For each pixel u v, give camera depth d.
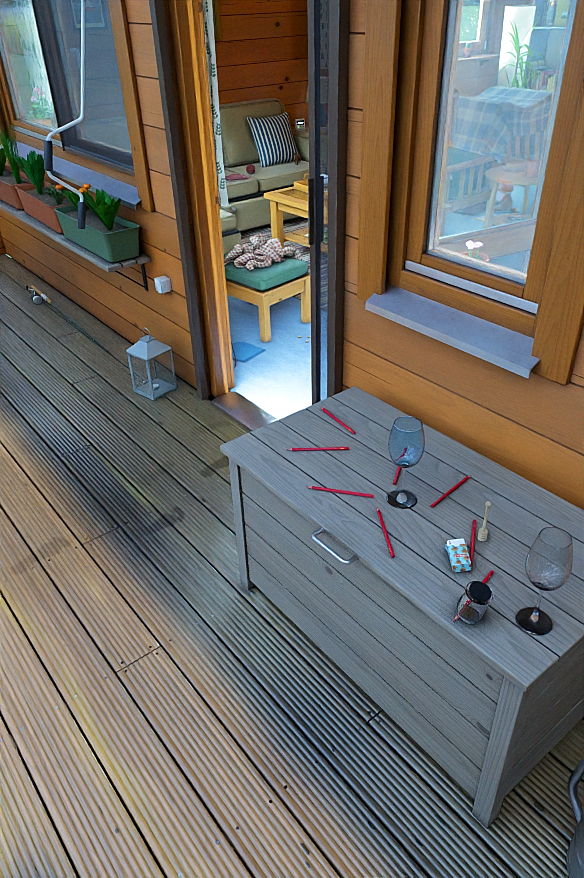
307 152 5.598
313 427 1.954
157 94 2.579
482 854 1.508
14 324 3.992
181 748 1.733
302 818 1.581
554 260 1.499
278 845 1.533
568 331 1.537
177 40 2.389
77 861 1.517
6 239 4.934
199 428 2.994
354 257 2.041
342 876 1.481
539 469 1.779
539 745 1.560
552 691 1.425
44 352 3.668
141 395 3.252
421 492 1.692
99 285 3.807
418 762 1.689
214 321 3.002
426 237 1.864
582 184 1.387
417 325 1.860
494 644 1.299
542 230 1.563
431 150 1.730
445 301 1.852
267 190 5.249
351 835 1.548
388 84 1.680
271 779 1.660
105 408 3.159
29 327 3.947
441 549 1.520
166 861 1.512
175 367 3.398
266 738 1.750
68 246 3.307
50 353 3.660
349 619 1.717
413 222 1.861
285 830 1.560
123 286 3.539
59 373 3.474
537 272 1.614
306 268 3.727
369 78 1.720
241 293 3.682
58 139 3.599
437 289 1.858
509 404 1.777
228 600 2.147
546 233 1.558
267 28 5.620
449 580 1.440
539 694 1.377
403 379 2.070
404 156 1.779
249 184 5.088
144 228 3.092
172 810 1.604
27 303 4.253
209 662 1.951
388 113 1.713
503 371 1.752
